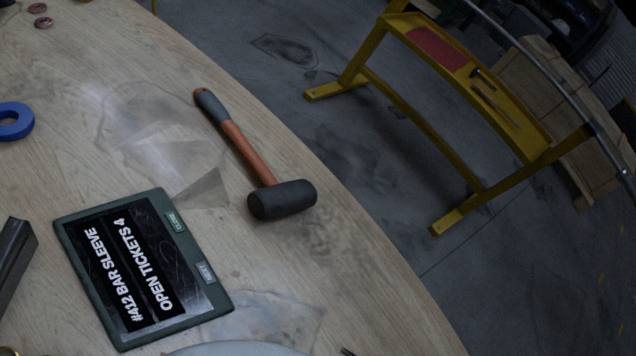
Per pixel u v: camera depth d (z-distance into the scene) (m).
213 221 0.706
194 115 0.765
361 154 1.813
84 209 0.704
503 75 1.910
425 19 1.321
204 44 1.969
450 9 1.832
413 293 0.684
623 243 1.824
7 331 0.646
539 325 1.615
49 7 0.851
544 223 1.787
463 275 1.667
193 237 0.682
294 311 0.669
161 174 0.726
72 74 0.786
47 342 0.643
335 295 0.678
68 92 0.772
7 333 0.645
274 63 1.953
